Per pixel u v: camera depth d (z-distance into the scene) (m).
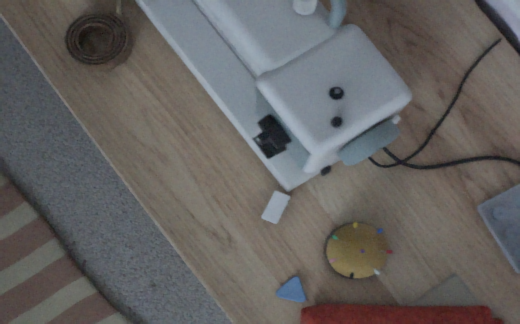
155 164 1.180
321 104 0.914
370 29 1.204
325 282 1.160
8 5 1.209
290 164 1.101
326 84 0.917
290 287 1.154
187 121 1.187
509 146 1.184
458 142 1.184
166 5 1.128
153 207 1.172
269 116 0.956
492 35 1.204
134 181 1.177
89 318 1.881
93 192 1.927
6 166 1.934
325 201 1.173
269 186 1.176
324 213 1.171
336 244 1.129
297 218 1.170
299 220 1.170
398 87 0.917
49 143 1.941
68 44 1.178
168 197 1.174
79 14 1.207
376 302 1.156
